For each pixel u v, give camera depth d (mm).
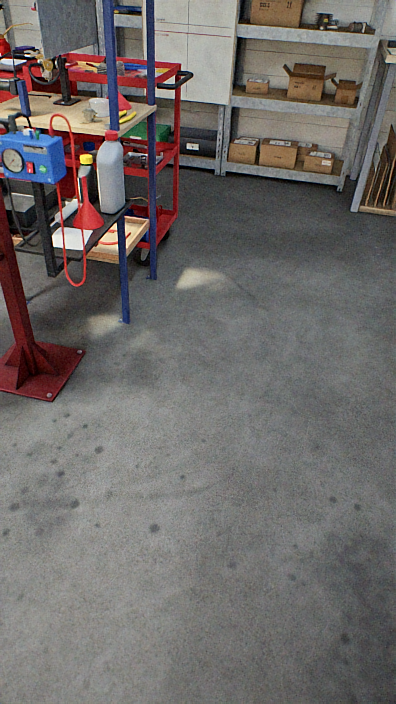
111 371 1859
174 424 1663
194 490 1461
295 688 1074
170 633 1150
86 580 1237
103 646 1122
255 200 3253
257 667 1103
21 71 2087
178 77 2238
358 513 1426
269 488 1479
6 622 1152
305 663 1114
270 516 1405
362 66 3262
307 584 1256
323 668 1108
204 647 1130
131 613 1181
